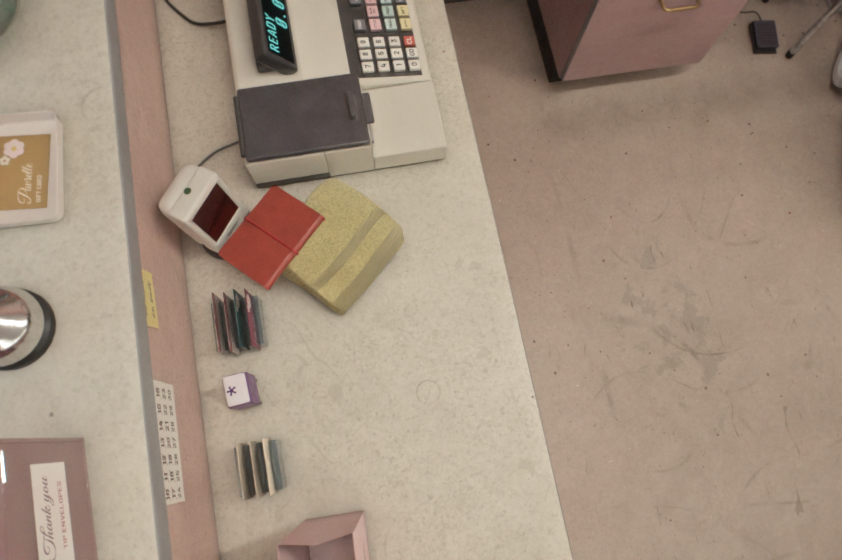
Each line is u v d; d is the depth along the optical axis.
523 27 1.934
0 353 0.547
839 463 1.692
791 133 1.917
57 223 0.615
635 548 1.602
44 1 0.669
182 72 0.988
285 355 0.898
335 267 0.863
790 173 1.885
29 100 0.642
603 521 1.612
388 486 0.868
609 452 1.654
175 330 0.824
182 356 0.833
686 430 1.682
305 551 0.807
